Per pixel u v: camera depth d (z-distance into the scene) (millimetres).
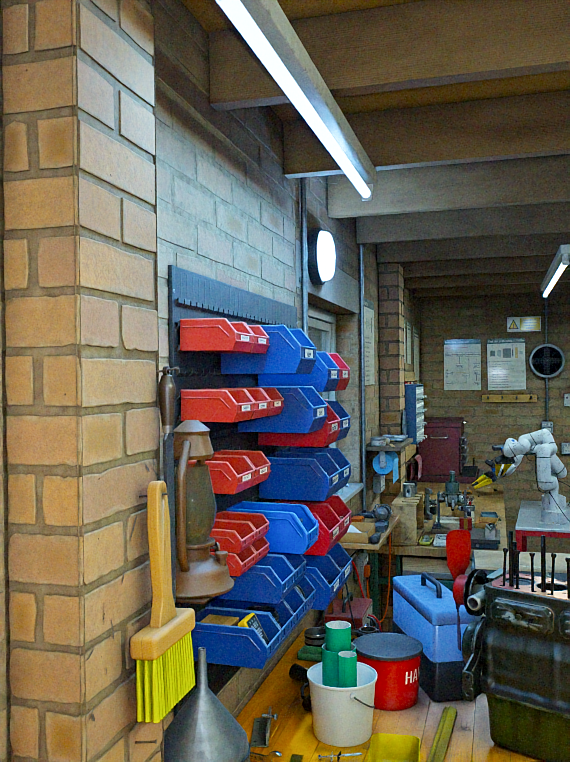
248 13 1086
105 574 974
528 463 5977
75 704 928
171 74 1451
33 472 942
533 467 5965
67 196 921
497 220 3200
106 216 987
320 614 2628
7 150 943
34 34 935
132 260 1058
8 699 963
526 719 1546
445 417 6038
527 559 3104
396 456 3688
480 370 6066
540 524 4407
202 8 1534
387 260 3933
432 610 1840
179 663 1073
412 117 2111
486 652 1593
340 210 2781
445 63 1499
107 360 985
